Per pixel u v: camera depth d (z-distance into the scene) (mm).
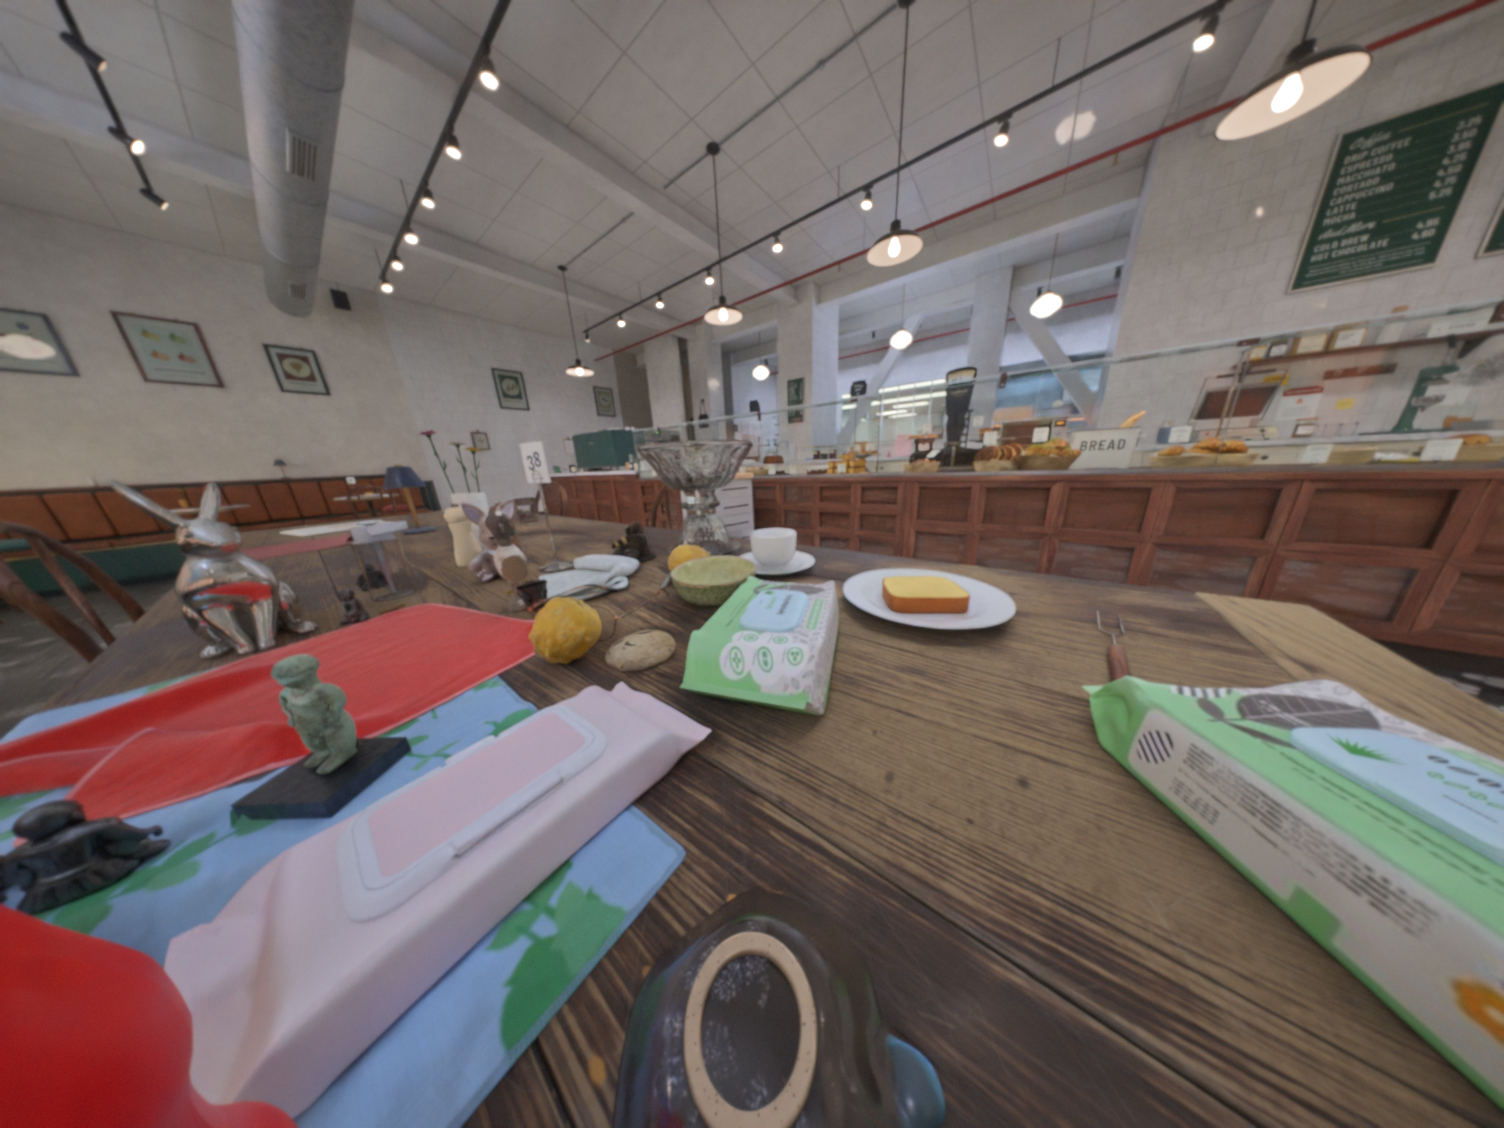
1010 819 189
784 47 2280
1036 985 130
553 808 170
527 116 2535
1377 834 128
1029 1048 117
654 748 211
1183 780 182
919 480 2332
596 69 2353
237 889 171
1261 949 136
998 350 5463
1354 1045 114
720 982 119
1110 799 197
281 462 4493
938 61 2407
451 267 4506
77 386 3522
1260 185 2726
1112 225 4317
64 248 3394
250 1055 105
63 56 2141
